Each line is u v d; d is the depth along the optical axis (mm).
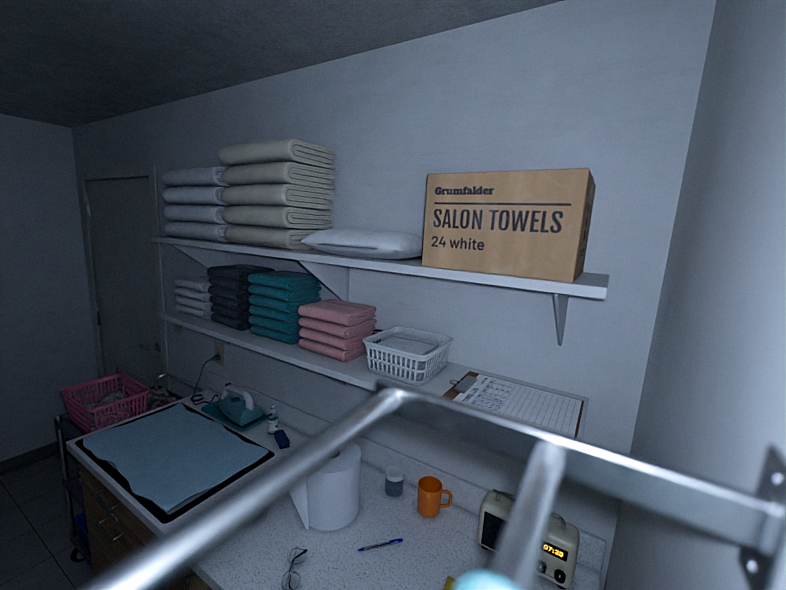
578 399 956
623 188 878
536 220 734
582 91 898
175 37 1178
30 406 2563
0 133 2260
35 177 2421
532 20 936
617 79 857
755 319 301
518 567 175
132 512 1176
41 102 1971
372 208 1275
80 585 1779
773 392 252
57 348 2645
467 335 1145
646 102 834
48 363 2614
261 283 1288
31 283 2477
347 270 1356
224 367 1902
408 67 1135
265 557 1005
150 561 169
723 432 330
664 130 823
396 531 1113
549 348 1018
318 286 1357
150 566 168
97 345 2759
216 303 1461
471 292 1120
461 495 1212
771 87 352
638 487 253
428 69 1101
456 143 1084
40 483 2427
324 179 1249
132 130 2093
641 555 594
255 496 216
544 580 980
